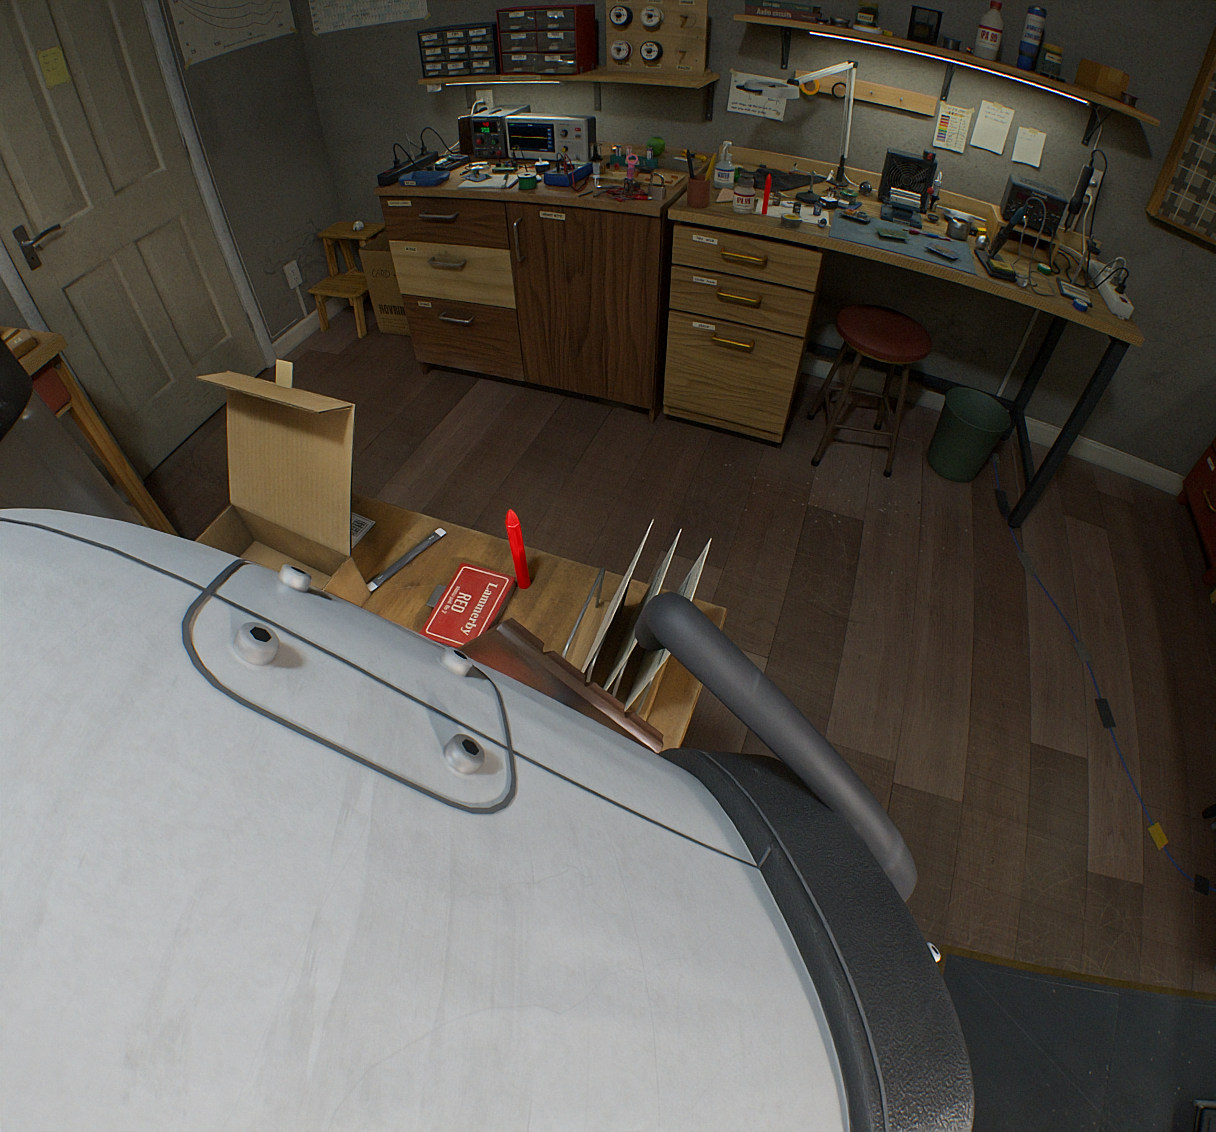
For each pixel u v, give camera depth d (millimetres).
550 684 217
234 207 2004
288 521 607
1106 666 1499
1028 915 1107
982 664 1527
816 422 2171
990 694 1469
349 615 56
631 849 54
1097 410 1916
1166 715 1382
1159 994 929
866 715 1452
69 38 1098
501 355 2147
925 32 1164
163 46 1388
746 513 1884
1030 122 1348
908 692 1487
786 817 76
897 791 1324
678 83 1487
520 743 57
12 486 133
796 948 59
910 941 60
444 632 594
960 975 1046
